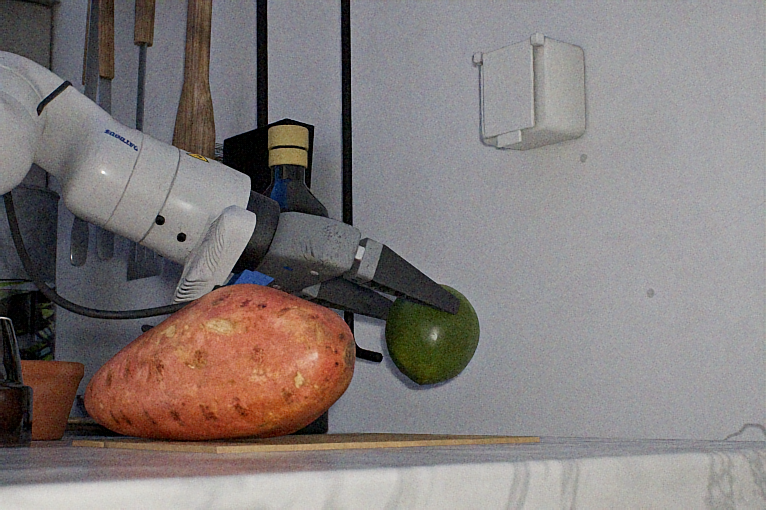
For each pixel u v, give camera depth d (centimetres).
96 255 148.9
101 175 72.7
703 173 78.0
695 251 78.0
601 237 84.4
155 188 73.9
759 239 74.3
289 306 62.7
